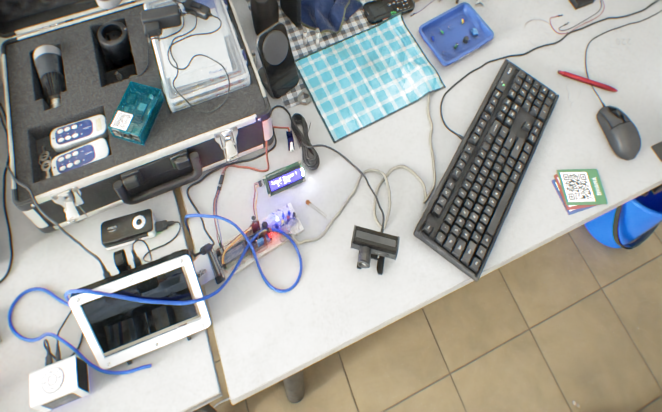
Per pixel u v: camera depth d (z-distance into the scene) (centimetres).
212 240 79.2
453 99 100.0
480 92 101.2
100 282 67.3
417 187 90.3
